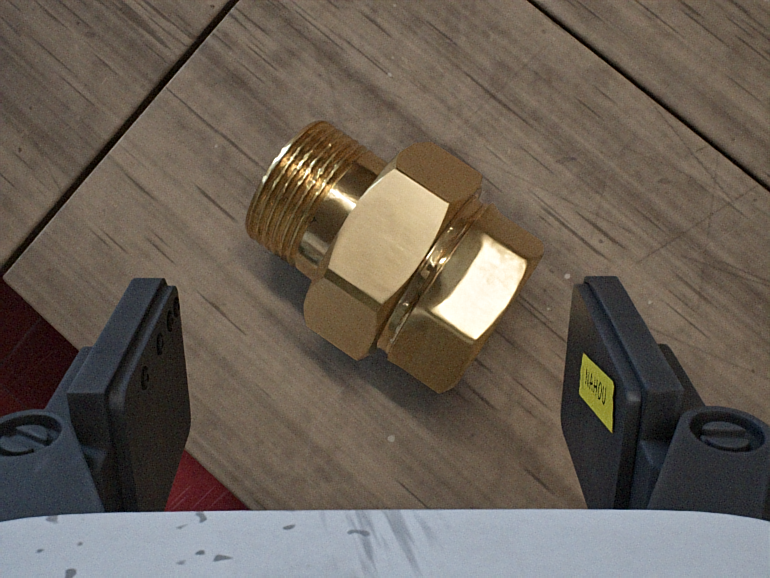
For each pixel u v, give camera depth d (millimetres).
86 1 250
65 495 104
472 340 188
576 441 153
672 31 233
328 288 192
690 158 229
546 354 229
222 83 244
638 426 123
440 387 202
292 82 242
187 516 90
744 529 88
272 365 236
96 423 121
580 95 234
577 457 152
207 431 236
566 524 88
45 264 244
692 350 225
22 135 248
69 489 105
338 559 82
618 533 87
